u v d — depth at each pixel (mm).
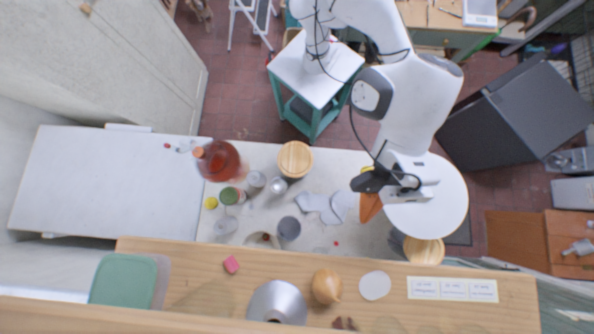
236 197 776
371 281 467
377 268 475
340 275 474
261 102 1972
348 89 1409
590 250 1253
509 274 470
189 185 986
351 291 467
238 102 1975
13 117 1018
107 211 969
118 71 1077
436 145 1877
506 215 1579
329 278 426
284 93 1985
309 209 900
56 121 1194
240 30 2114
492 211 1697
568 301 934
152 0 1250
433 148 1872
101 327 191
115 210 969
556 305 876
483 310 457
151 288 408
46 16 772
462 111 1491
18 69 713
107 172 1002
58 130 1043
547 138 1240
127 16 1102
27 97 956
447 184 662
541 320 731
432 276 471
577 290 1095
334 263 478
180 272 479
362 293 463
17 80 793
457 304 460
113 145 1026
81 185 992
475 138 1515
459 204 653
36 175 1004
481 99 1344
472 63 2017
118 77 1080
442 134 1771
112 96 1056
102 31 974
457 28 1085
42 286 600
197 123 1911
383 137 366
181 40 1553
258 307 441
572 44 1992
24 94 924
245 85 2007
